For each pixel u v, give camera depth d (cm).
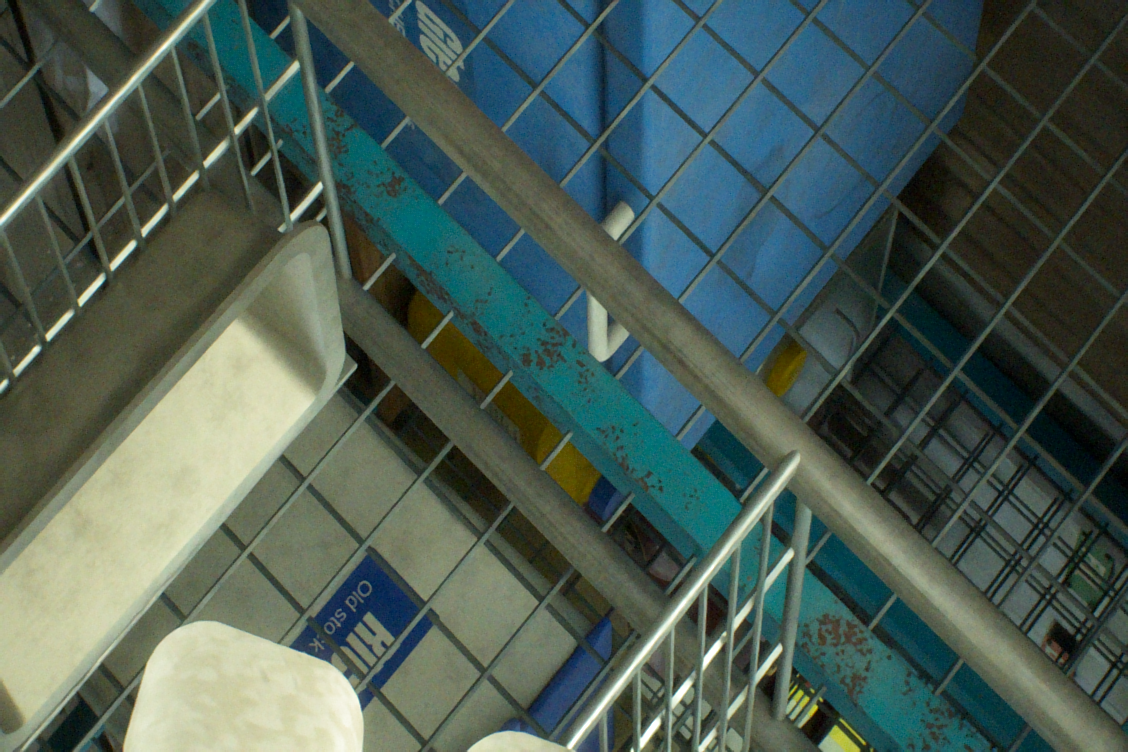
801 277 240.4
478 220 228.8
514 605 250.4
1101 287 271.3
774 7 195.3
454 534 253.4
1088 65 166.4
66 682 138.6
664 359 119.3
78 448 128.4
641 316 119.5
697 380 118.5
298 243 131.9
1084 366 284.8
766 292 234.1
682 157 197.2
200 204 134.2
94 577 140.0
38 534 126.6
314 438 257.9
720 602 290.2
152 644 250.8
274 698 15.8
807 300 246.2
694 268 214.1
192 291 131.8
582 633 249.2
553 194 121.6
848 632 152.0
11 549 125.3
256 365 144.5
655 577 334.3
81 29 162.5
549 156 207.2
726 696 130.7
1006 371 298.8
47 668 138.3
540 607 154.6
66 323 132.7
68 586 139.7
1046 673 112.7
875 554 115.3
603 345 212.5
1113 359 277.8
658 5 177.6
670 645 115.9
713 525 154.6
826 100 217.6
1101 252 265.6
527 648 248.7
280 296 140.3
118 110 237.4
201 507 141.7
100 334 131.3
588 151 165.2
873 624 153.6
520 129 208.2
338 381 155.4
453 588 251.3
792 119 213.2
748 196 215.0
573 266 120.9
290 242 131.1
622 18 181.3
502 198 122.4
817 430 296.7
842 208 238.7
